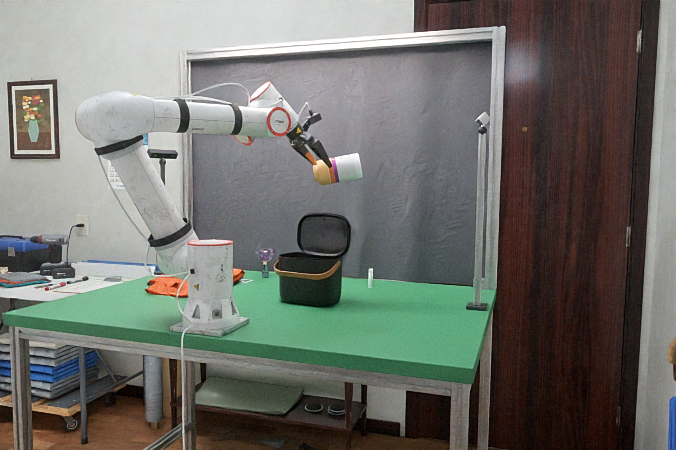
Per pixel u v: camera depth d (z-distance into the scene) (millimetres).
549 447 2595
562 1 2428
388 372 1226
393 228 2145
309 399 2831
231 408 2708
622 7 2362
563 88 2455
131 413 3038
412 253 2115
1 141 3414
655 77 2334
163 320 1528
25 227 3412
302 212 2263
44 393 2828
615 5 2369
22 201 3403
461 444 1195
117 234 3215
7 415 2998
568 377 2545
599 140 2429
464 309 1689
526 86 2499
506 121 2536
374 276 2180
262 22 2847
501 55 1913
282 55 2239
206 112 1375
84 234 3274
